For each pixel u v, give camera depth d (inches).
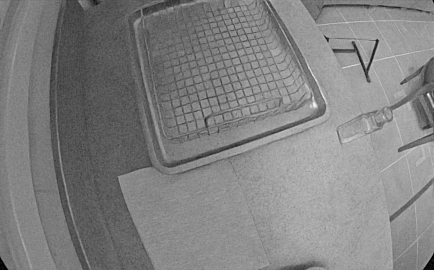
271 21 16.77
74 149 12.49
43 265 4.29
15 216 4.10
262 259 12.71
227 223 13.30
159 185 13.93
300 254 12.77
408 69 55.44
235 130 14.70
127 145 14.71
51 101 11.42
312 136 14.69
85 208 11.49
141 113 13.99
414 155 48.41
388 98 52.78
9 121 4.96
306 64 14.82
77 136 13.34
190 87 15.44
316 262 12.54
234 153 13.33
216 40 16.29
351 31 58.29
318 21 58.81
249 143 13.46
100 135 14.90
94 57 16.49
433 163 47.33
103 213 13.50
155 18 17.04
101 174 14.24
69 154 11.71
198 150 14.43
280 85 15.41
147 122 13.92
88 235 10.56
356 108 15.13
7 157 4.54
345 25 58.82
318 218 13.34
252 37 16.39
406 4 54.03
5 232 4.82
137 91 14.35
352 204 13.45
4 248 4.35
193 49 16.04
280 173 14.15
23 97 5.95
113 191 13.97
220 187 13.85
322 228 13.15
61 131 11.42
